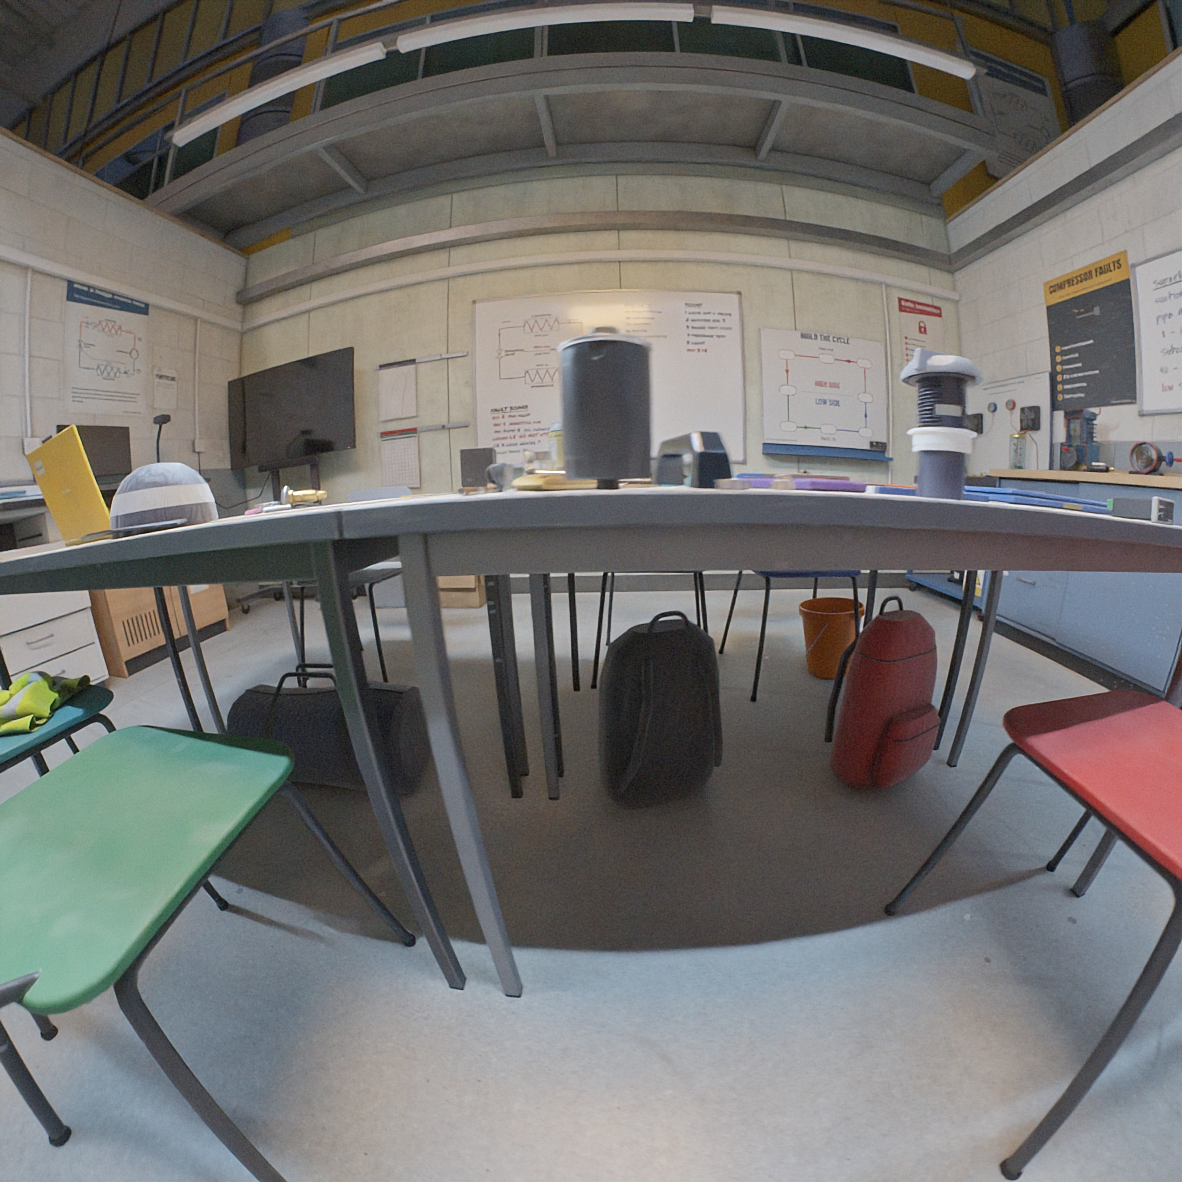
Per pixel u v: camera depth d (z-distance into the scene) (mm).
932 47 979
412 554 346
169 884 221
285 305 2548
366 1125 287
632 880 763
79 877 190
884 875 688
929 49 983
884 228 2281
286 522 309
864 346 2519
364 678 396
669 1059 415
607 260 2467
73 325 1212
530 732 1320
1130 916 388
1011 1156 174
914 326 2468
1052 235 1372
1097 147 890
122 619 1481
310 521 309
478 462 928
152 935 181
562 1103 355
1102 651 1175
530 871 786
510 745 973
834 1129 280
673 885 745
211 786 353
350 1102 310
